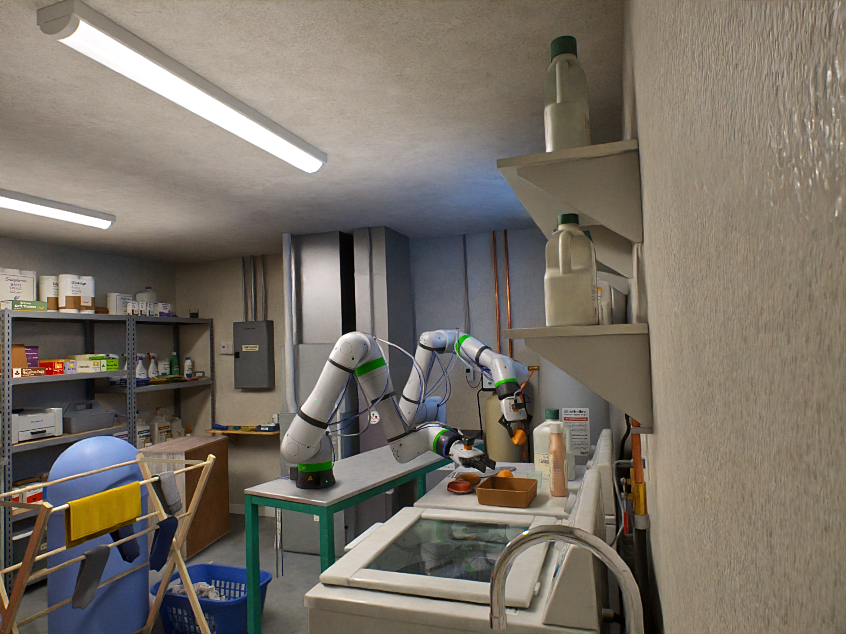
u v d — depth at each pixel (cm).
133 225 366.7
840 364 15.6
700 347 41.8
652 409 107.5
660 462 92.3
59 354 420.5
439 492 214.0
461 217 378.2
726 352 32.0
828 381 16.6
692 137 40.4
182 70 163.2
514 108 203.0
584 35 155.4
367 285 398.3
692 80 39.0
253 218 359.5
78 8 131.4
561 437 205.0
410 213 361.3
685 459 55.5
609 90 190.8
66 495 265.4
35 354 380.9
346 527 384.4
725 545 35.3
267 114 200.6
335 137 225.1
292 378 404.9
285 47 156.2
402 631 121.4
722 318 32.6
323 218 366.6
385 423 213.1
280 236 420.5
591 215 111.1
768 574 24.8
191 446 409.7
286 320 405.7
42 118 196.6
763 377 24.1
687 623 61.2
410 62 167.1
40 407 404.6
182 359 530.6
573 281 115.5
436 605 121.8
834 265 15.7
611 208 109.9
